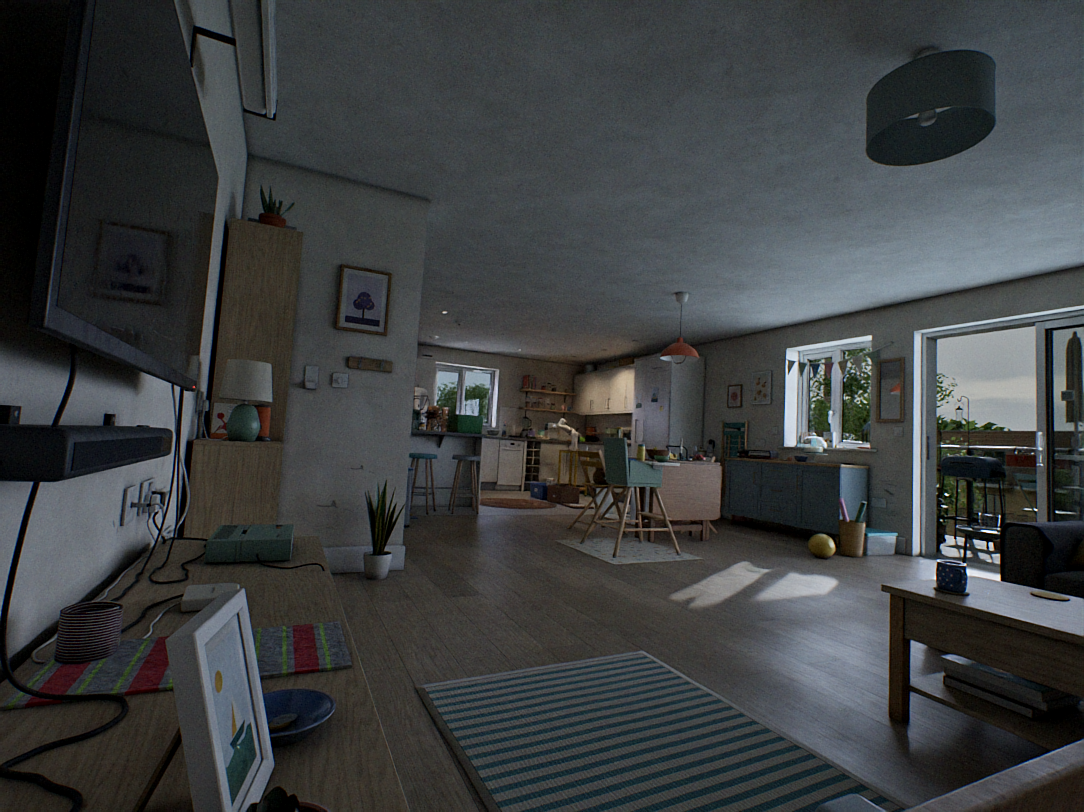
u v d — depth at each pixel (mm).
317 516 3217
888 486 5255
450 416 6744
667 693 1880
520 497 8286
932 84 1889
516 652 2181
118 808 478
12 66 627
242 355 2464
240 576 1237
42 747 551
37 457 608
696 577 3666
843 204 3326
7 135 630
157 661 765
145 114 734
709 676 2055
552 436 9982
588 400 9951
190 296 1170
